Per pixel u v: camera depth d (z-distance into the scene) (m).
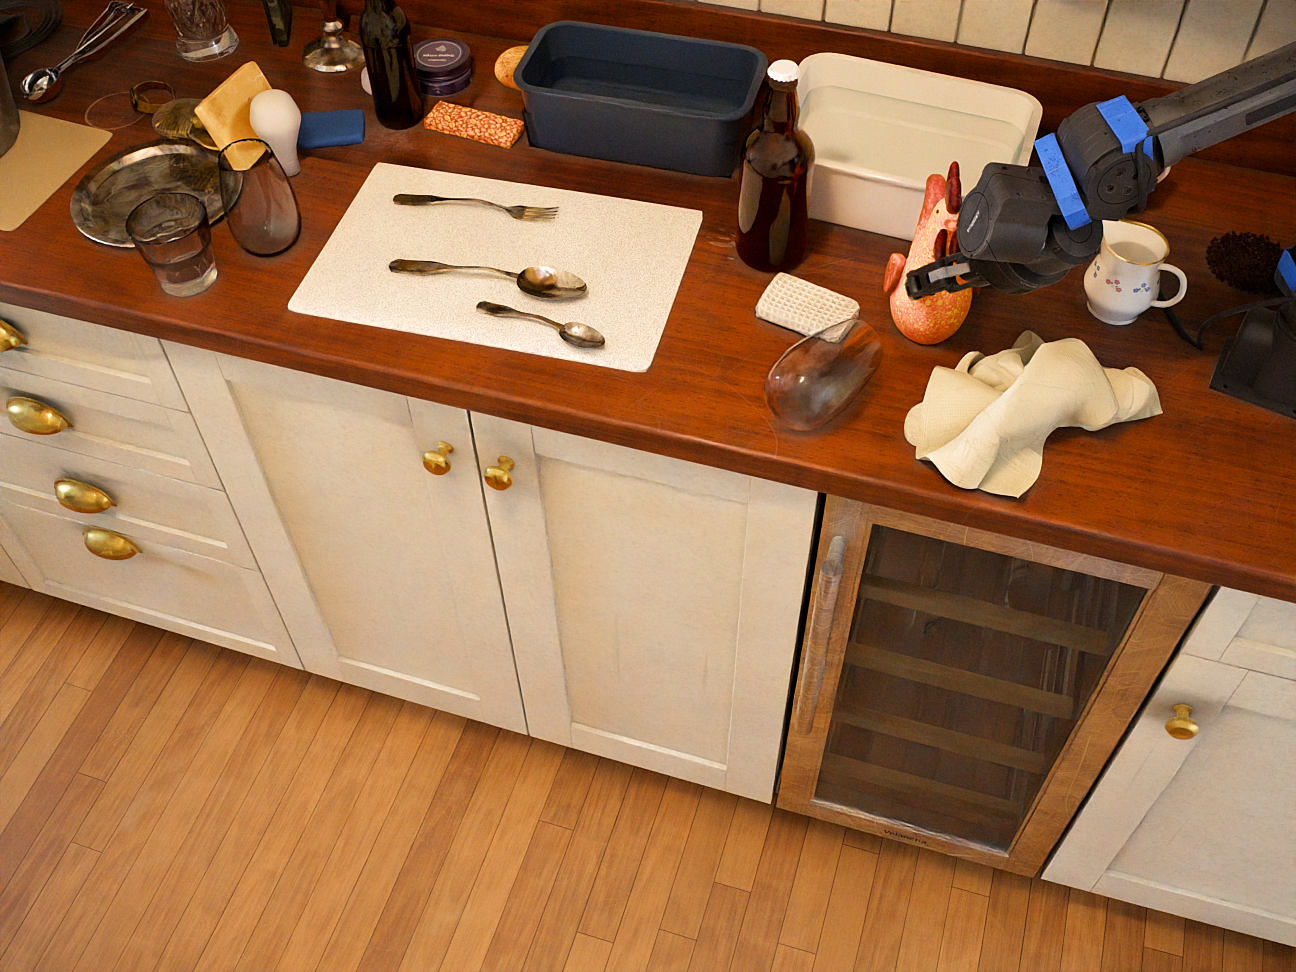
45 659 2.132
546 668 1.727
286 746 2.025
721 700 1.661
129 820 1.947
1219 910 1.673
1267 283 1.329
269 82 1.607
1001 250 1.014
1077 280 1.351
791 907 1.849
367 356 1.296
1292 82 0.931
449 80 1.559
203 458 1.582
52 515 1.848
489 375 1.276
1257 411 1.231
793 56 1.545
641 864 1.895
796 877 1.878
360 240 1.404
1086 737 1.446
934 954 1.802
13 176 1.495
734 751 1.744
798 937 1.821
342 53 1.615
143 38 1.680
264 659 2.127
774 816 1.939
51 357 1.518
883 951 1.806
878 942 1.814
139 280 1.375
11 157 1.519
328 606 1.807
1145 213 1.419
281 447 1.520
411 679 1.897
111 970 1.802
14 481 1.819
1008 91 1.417
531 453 1.358
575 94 1.415
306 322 1.328
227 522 1.692
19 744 2.031
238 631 1.973
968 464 1.150
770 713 1.631
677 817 1.941
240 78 1.468
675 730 1.768
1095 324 1.309
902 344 1.294
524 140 1.519
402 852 1.911
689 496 1.344
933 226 1.186
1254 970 1.775
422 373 1.279
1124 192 0.975
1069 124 0.991
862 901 1.853
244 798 1.969
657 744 1.819
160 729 2.046
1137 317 1.312
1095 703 1.389
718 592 1.467
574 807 1.954
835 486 1.205
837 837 1.916
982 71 1.481
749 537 1.353
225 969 1.802
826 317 1.293
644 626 1.577
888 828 1.780
